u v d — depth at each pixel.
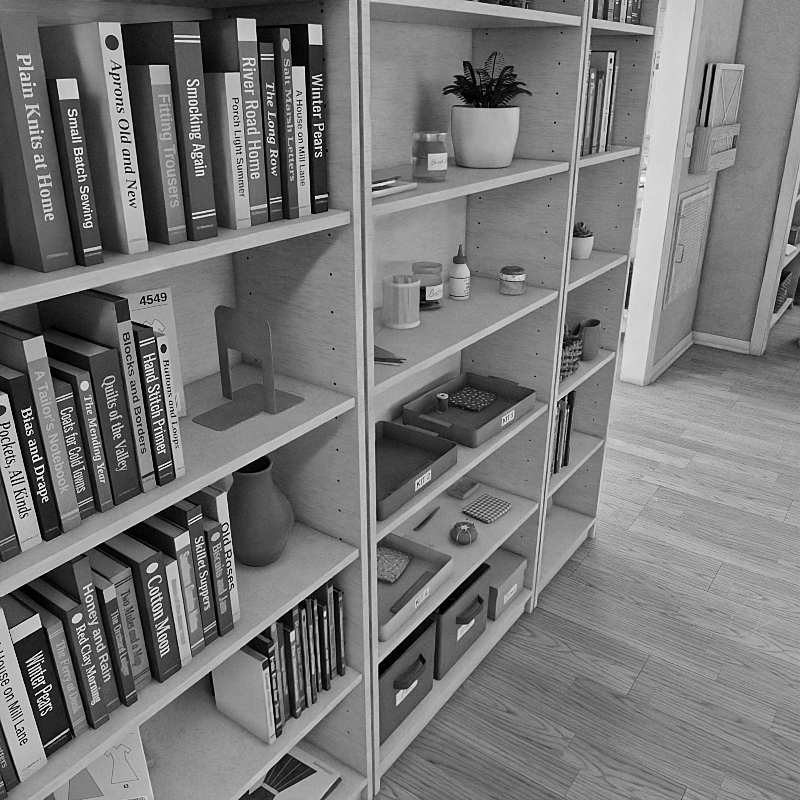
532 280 1.900
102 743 0.985
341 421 1.307
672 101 3.359
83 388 0.870
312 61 1.034
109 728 1.008
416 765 1.782
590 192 2.232
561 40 1.654
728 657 2.107
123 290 1.164
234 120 0.959
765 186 4.019
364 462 1.329
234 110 0.955
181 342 1.284
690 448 3.274
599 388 2.434
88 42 0.795
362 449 1.314
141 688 1.075
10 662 0.873
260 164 1.018
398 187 1.296
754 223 4.115
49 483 0.862
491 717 1.916
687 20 3.209
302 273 1.243
